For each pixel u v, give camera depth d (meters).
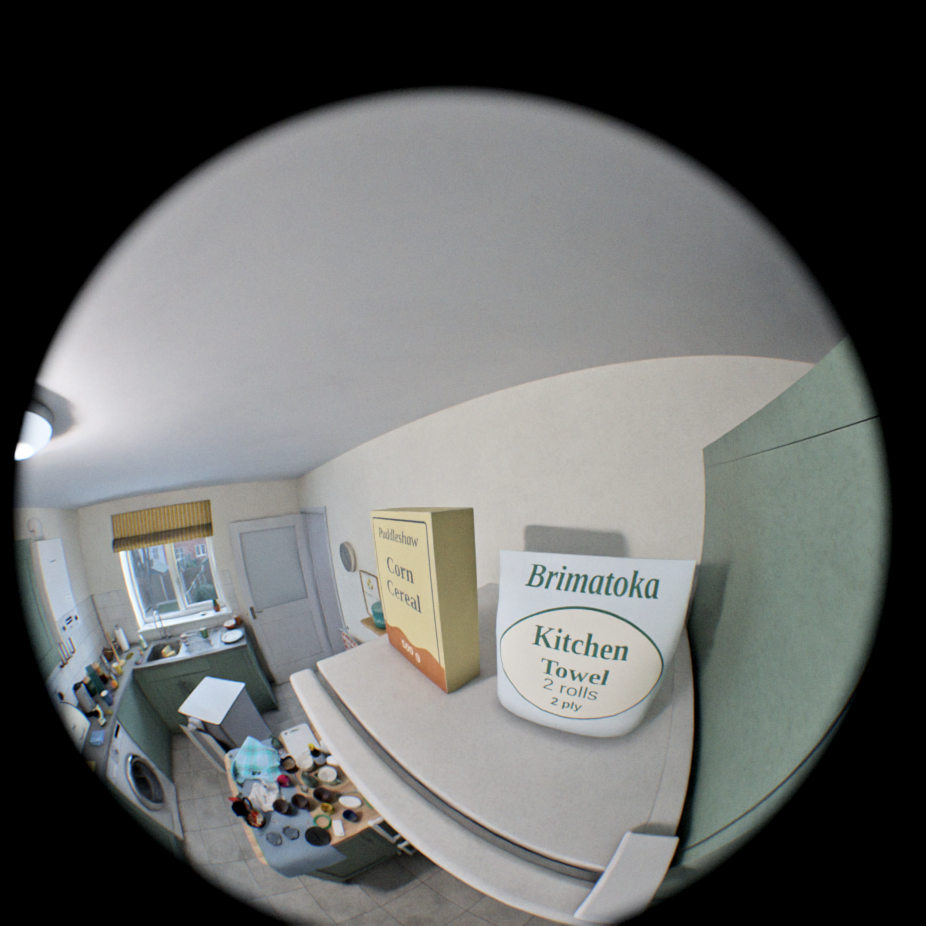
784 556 0.079
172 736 0.657
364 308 0.285
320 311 0.264
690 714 0.157
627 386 0.451
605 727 0.177
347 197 0.078
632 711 0.164
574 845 0.062
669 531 0.438
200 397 0.361
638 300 0.218
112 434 0.220
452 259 0.201
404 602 0.375
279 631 2.194
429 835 0.098
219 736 0.679
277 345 0.313
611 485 0.528
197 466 0.938
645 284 0.177
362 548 1.453
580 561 0.234
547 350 0.444
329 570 2.731
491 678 0.348
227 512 1.891
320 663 0.381
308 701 0.281
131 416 0.234
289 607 2.301
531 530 0.700
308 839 0.244
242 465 1.238
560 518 0.635
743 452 0.160
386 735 0.235
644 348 0.354
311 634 2.484
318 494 1.956
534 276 0.226
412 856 0.489
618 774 0.128
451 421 0.849
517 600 0.258
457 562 0.315
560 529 0.638
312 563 2.572
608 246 0.134
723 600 0.213
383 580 0.432
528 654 0.229
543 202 0.093
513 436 0.696
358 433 1.067
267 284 0.165
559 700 0.208
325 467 1.769
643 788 0.095
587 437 0.551
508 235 0.154
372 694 0.314
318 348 0.367
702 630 0.275
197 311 0.136
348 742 0.217
